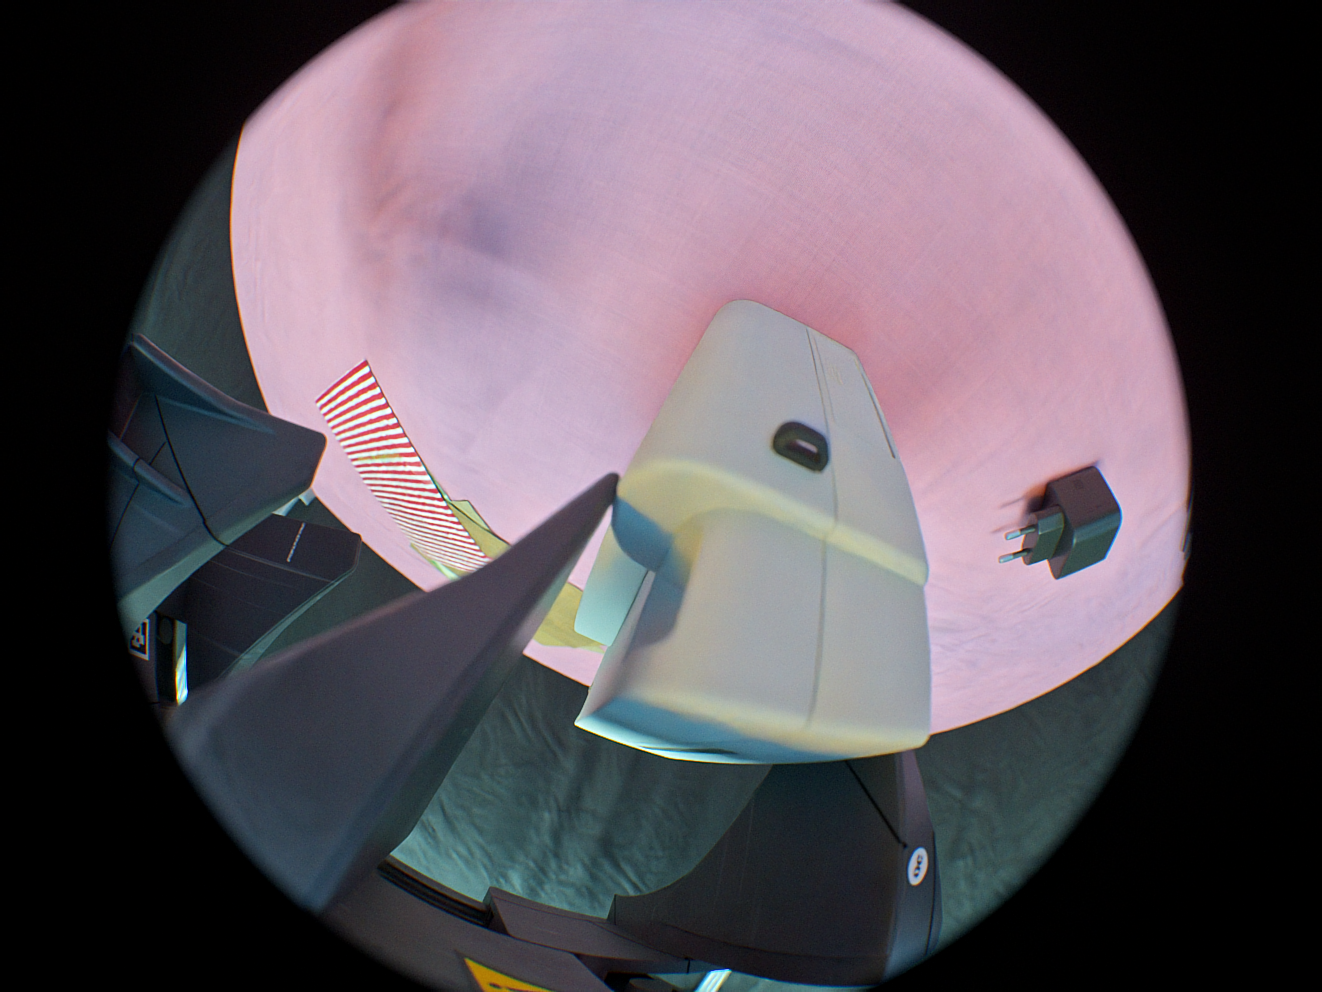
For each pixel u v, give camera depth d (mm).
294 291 157
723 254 98
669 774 589
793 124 57
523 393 168
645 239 101
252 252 126
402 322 156
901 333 92
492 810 413
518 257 117
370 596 550
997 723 289
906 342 93
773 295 102
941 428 107
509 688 588
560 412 169
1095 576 91
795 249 88
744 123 62
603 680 68
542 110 68
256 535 60
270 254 128
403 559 512
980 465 107
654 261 107
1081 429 64
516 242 112
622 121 69
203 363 171
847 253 82
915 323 87
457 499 271
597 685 82
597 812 486
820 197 72
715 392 57
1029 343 65
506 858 351
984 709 293
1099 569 86
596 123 71
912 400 106
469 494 257
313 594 67
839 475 50
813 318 102
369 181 89
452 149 80
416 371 181
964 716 324
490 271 124
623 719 51
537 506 233
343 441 293
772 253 92
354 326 169
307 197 90
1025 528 93
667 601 54
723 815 550
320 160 69
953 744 354
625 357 138
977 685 240
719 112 61
